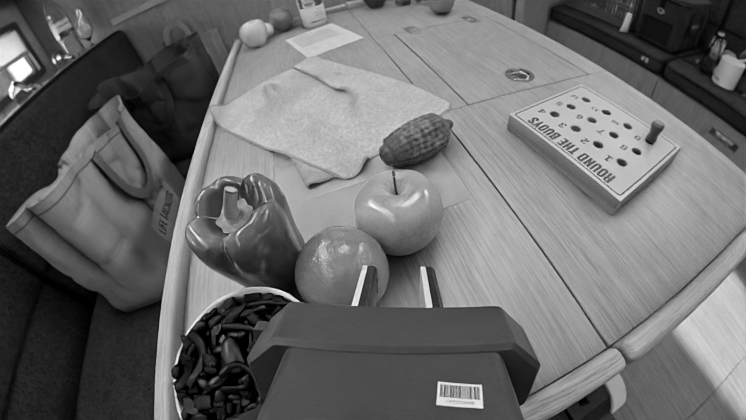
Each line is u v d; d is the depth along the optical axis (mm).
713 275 189
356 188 342
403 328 107
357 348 98
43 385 322
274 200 203
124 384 397
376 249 220
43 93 535
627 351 173
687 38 1051
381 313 115
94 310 520
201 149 416
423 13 775
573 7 1546
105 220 409
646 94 1229
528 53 543
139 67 783
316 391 80
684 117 1061
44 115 527
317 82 541
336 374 87
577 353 195
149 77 815
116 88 762
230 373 154
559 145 321
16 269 366
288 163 388
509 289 241
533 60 520
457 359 95
